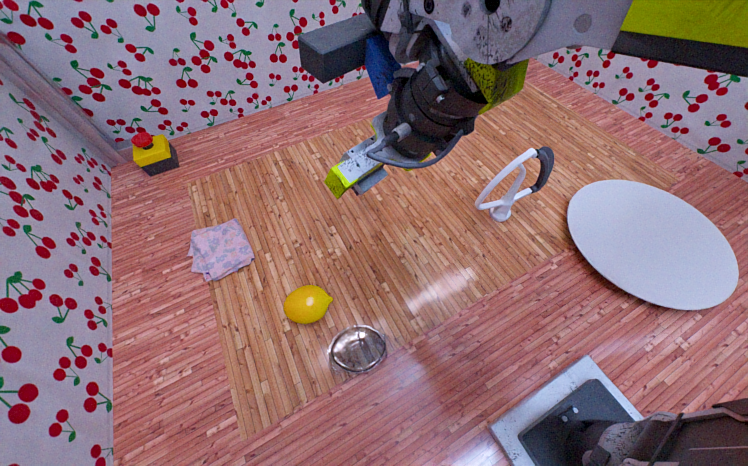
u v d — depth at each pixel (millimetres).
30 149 472
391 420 389
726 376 407
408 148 255
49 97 535
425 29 183
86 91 584
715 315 454
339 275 508
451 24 149
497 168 643
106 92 600
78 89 575
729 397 393
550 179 621
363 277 505
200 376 425
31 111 513
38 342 350
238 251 522
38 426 311
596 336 441
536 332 447
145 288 506
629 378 409
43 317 369
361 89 836
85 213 528
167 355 442
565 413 356
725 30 81
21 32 486
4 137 435
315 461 367
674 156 651
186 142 724
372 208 590
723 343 431
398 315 466
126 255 544
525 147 679
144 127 683
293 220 578
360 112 774
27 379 321
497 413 390
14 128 460
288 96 798
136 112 653
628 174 623
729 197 582
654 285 470
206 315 476
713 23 82
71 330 398
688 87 623
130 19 537
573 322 454
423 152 264
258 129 745
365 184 282
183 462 370
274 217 584
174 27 575
